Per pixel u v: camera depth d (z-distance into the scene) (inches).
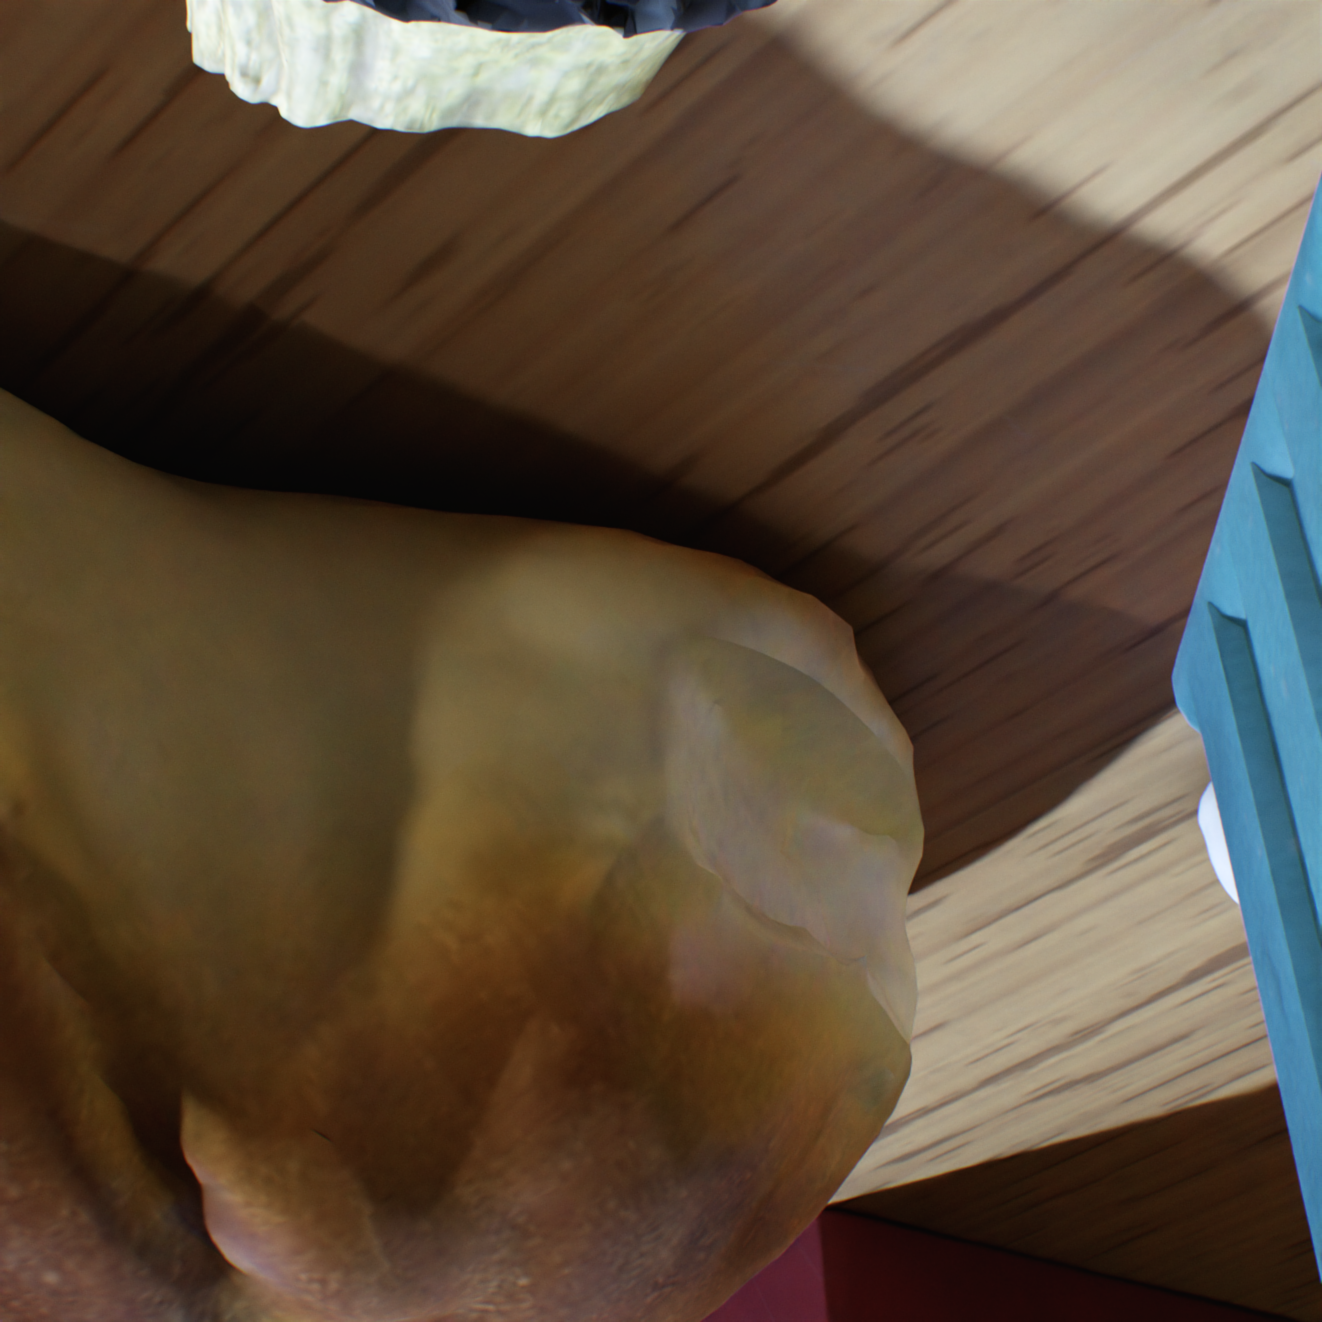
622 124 5.91
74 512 5.99
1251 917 3.07
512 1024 6.27
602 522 7.08
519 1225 6.53
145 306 6.29
